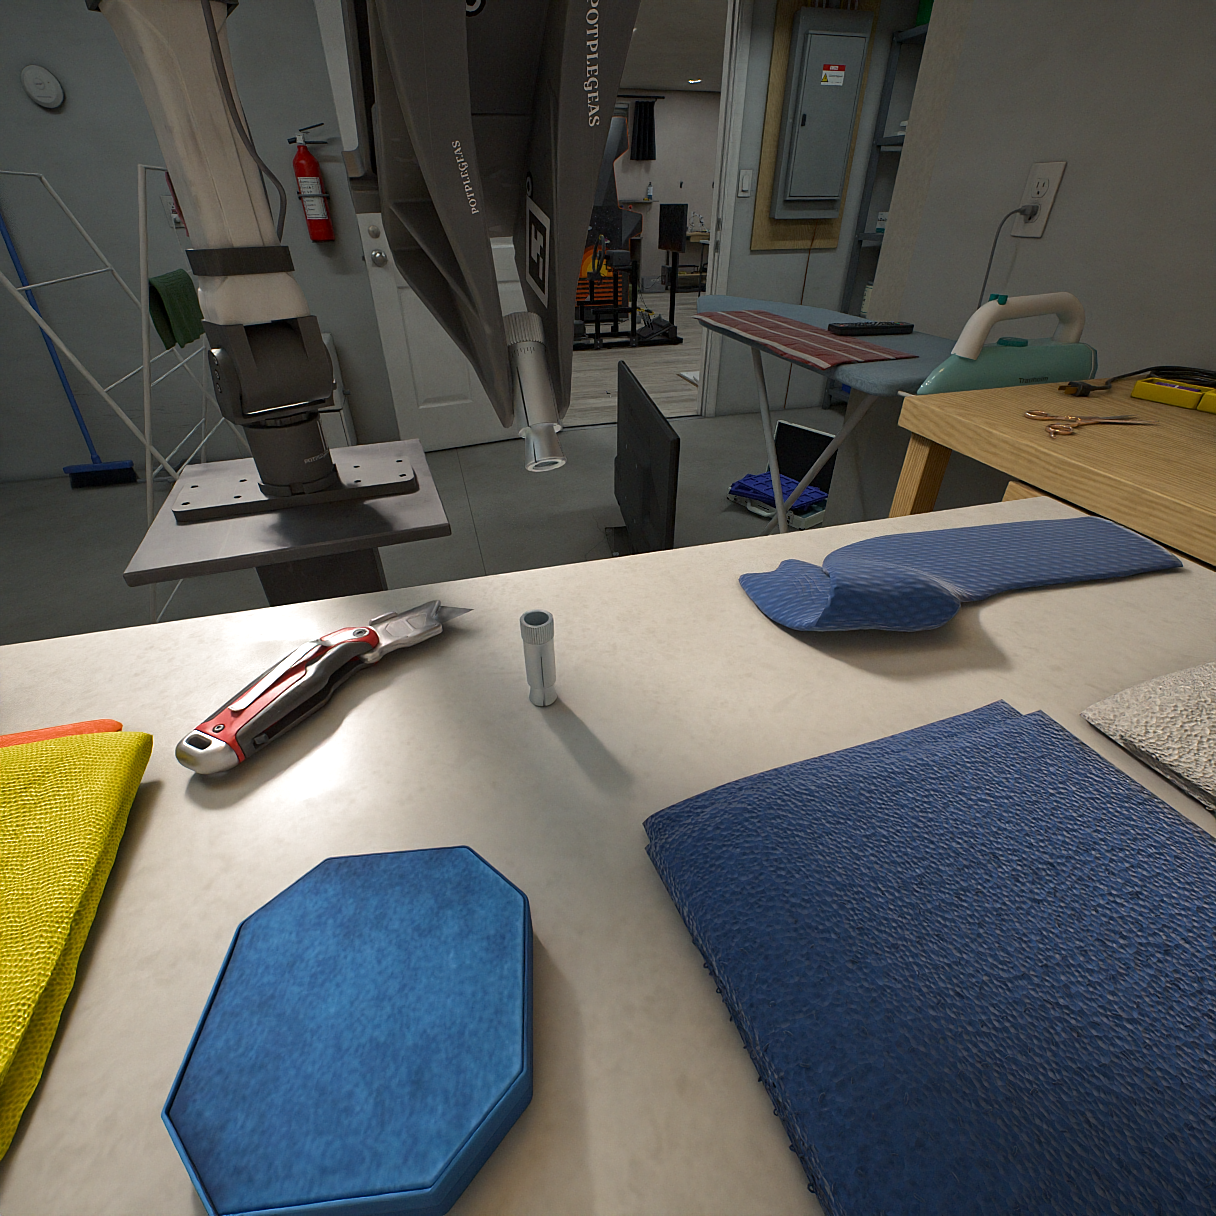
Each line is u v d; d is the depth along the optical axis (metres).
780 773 0.259
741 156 3.085
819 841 0.226
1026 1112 0.161
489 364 0.211
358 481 0.562
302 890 0.212
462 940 0.197
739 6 2.761
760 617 0.389
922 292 1.411
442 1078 0.166
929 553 0.439
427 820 0.263
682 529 2.497
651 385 4.461
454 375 3.132
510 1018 0.178
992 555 0.436
